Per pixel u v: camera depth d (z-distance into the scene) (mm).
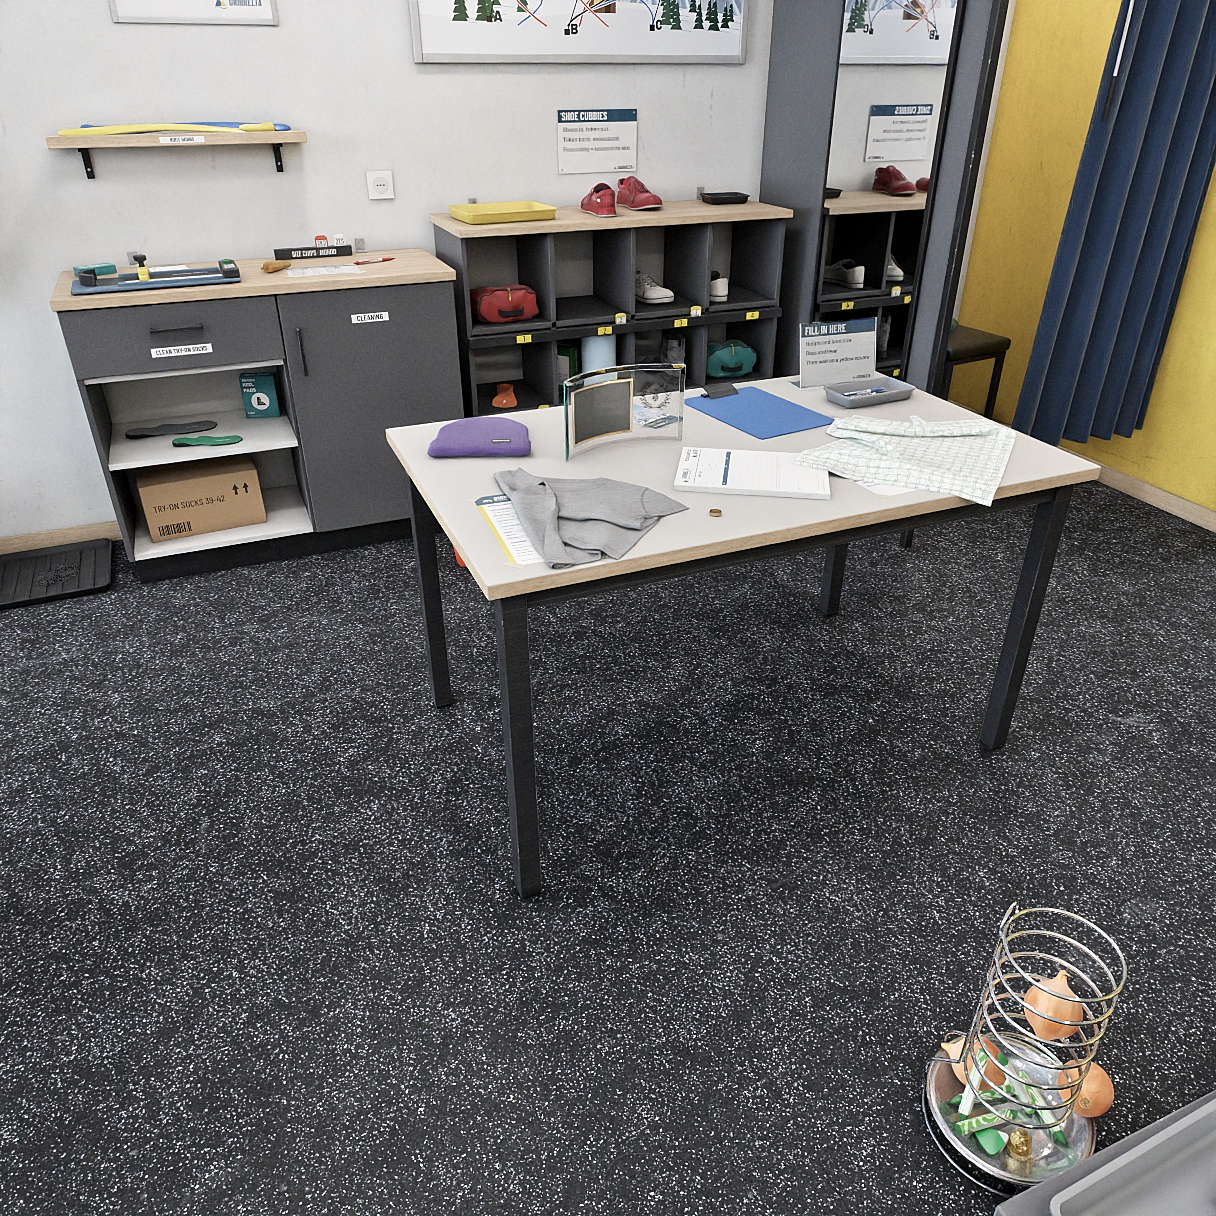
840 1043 1607
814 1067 1569
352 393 2943
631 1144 1456
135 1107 1506
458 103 3091
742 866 1961
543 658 2647
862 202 3074
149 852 1993
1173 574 3091
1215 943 1792
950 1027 1634
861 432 2049
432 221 3178
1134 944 1789
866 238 3091
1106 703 2465
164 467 3063
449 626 2796
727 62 3351
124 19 2651
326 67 2900
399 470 3122
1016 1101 1351
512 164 3246
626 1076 1554
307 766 2238
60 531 3208
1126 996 1689
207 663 2621
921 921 1836
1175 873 1947
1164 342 3401
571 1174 1417
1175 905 1873
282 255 3017
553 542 1573
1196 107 2933
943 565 3143
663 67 3294
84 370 2622
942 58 2644
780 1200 1385
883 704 2459
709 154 3504
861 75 2960
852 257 3175
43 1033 1621
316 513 3078
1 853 1990
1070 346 3245
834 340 2353
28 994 1689
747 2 3283
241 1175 1414
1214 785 2185
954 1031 1533
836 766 2242
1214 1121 1010
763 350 3613
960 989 1701
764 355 3614
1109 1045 1605
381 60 2949
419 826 2063
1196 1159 997
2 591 2964
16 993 1690
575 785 2181
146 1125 1481
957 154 2685
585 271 3495
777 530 1654
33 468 3098
